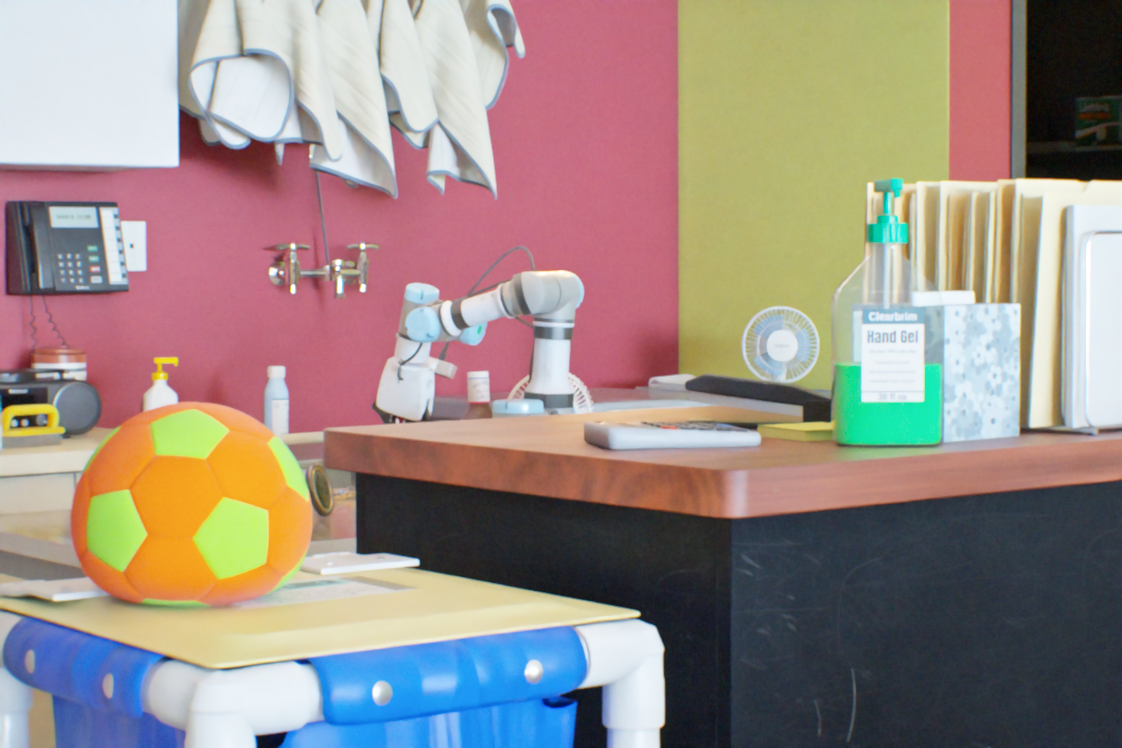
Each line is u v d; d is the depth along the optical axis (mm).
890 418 2084
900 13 5785
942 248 2299
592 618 1837
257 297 5612
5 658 1863
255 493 1817
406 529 2273
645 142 6377
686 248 6442
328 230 5734
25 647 1838
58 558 3709
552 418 2483
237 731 1620
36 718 4599
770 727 1942
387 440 2244
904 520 2037
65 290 5188
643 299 6393
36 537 3782
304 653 1676
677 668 1964
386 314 5853
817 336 5899
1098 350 2245
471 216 6010
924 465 2009
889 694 2033
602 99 6274
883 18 5830
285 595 1905
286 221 5656
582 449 2076
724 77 6298
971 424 2174
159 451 1813
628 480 1963
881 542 2019
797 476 1912
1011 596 2132
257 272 5610
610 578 2030
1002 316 2198
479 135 5343
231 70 5022
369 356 5825
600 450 2064
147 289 5422
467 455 2142
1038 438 2183
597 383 6300
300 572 2049
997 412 2199
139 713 1683
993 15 5768
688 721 1955
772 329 5864
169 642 1722
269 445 1859
